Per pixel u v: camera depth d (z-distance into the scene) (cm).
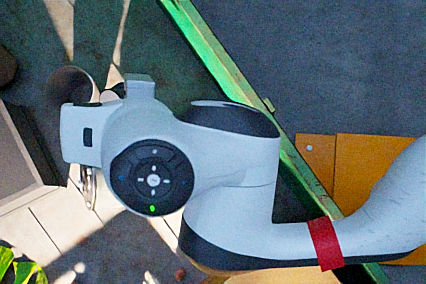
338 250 47.8
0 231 107.3
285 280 83.0
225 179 42.1
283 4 164.2
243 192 44.2
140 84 54.4
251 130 42.9
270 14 164.2
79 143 49.9
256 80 164.3
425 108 165.9
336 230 49.4
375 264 82.3
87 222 107.8
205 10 163.6
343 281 109.4
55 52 107.2
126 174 38.0
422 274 166.5
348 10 164.8
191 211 46.5
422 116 165.9
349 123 165.3
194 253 47.0
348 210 122.4
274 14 164.2
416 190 44.7
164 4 97.5
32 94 107.1
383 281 82.4
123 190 38.5
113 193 39.4
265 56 164.3
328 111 165.0
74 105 49.1
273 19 164.2
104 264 108.0
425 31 165.6
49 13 107.1
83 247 107.8
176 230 108.3
